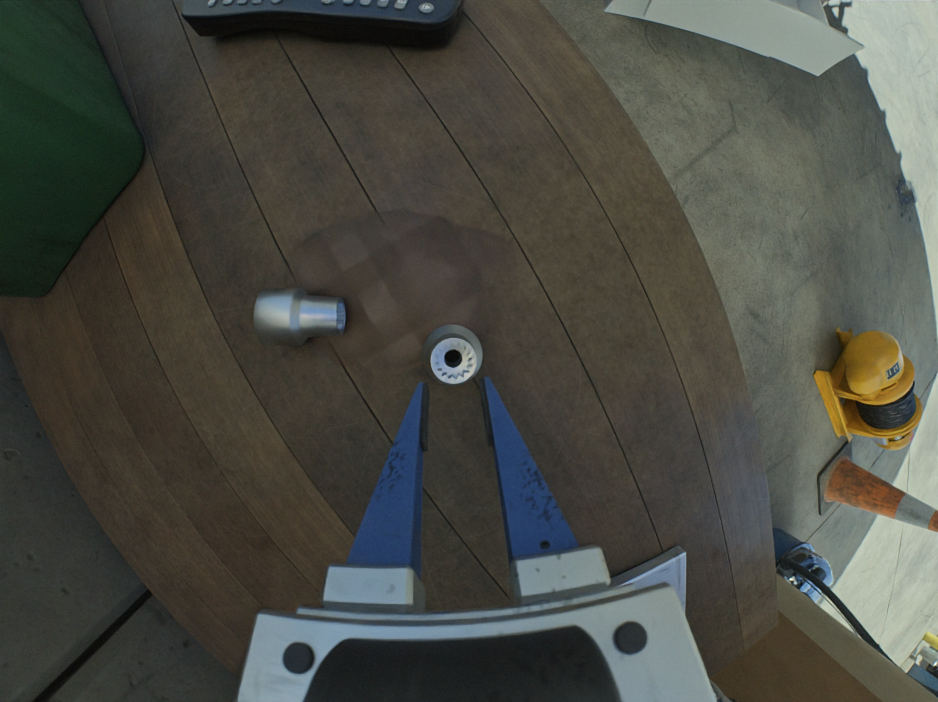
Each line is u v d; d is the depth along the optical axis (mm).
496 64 169
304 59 158
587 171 182
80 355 165
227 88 155
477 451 195
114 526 181
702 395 204
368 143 170
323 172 170
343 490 192
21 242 112
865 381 850
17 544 121
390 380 187
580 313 191
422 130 172
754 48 729
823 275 1087
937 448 1414
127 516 181
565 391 195
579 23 889
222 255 170
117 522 181
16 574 112
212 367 177
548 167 180
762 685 252
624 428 201
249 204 168
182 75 149
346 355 183
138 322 168
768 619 254
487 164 177
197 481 183
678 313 196
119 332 167
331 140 168
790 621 298
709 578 229
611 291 191
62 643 115
